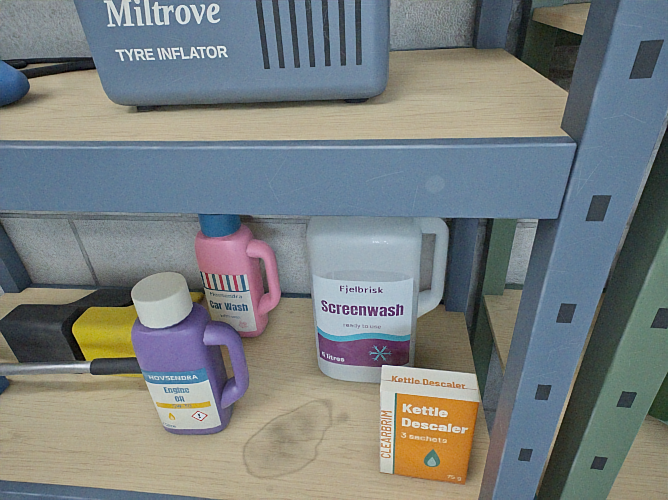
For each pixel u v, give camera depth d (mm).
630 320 278
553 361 303
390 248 498
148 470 531
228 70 311
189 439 563
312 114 311
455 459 475
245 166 258
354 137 259
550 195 243
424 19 555
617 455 344
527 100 310
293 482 507
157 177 271
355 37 295
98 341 624
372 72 306
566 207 243
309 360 668
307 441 551
